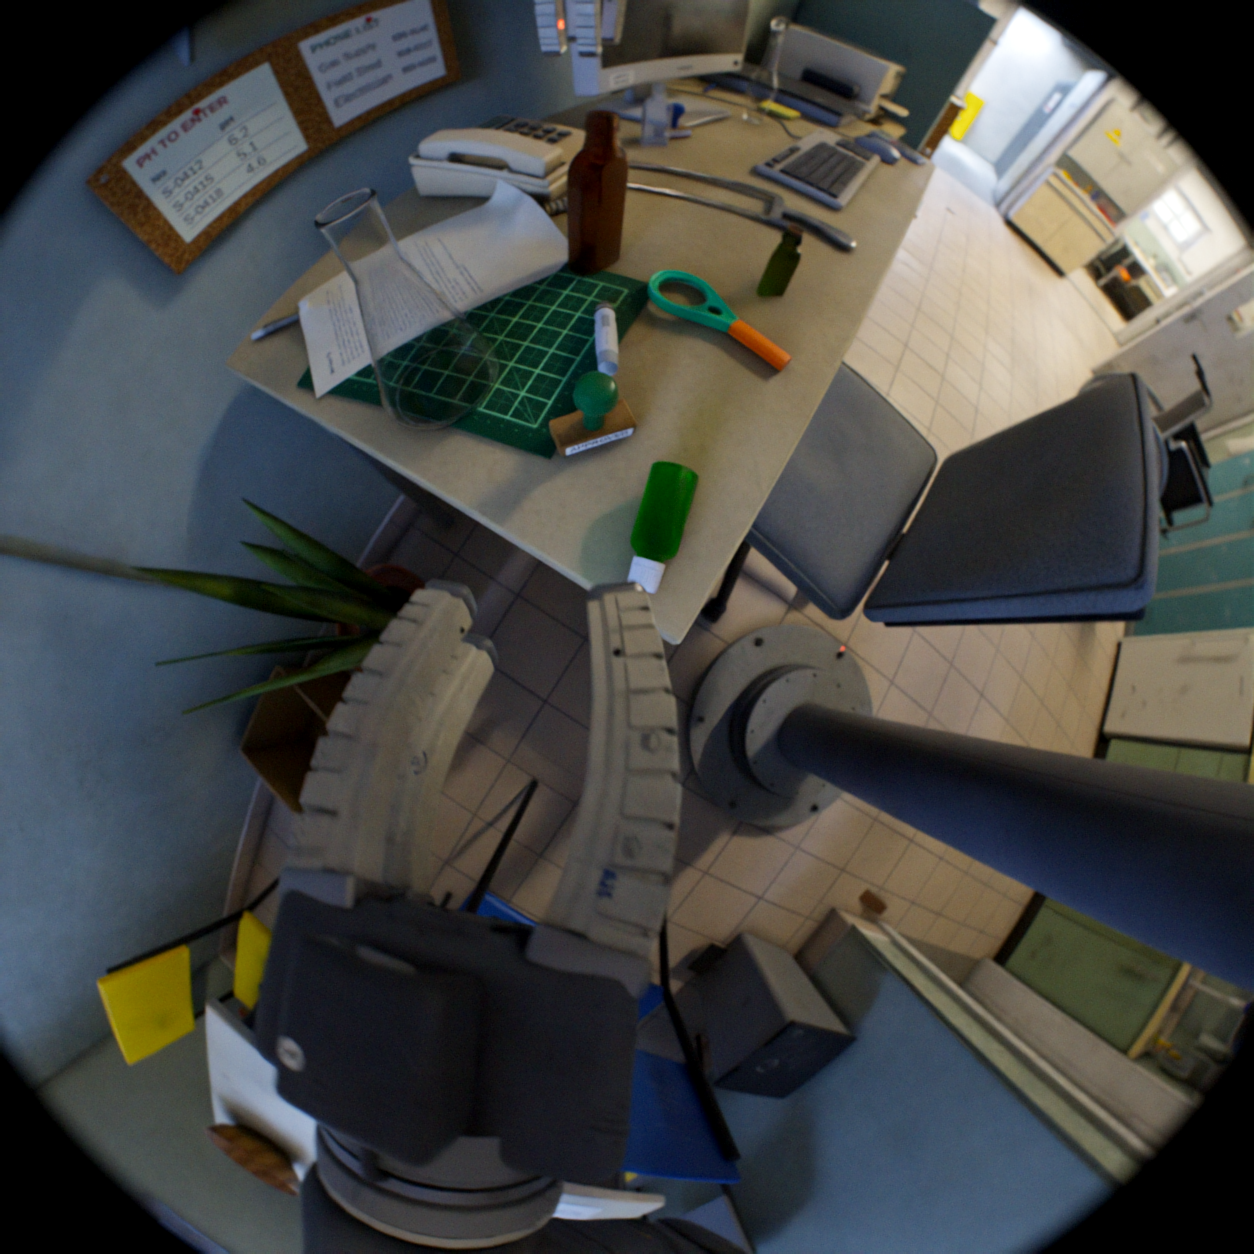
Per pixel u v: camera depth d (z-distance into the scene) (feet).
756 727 2.874
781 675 2.934
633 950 0.214
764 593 3.417
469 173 0.862
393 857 0.337
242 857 2.776
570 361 0.940
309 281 0.951
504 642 3.305
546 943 0.213
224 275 0.728
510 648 3.304
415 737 0.427
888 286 3.821
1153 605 3.105
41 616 0.573
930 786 1.288
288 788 2.427
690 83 1.187
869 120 1.473
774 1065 1.817
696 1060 1.184
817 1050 1.835
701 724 3.168
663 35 0.537
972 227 4.304
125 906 1.173
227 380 1.088
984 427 3.713
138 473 0.884
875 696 3.406
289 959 0.177
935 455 2.019
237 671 2.105
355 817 0.275
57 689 0.710
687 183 1.041
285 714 2.692
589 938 0.220
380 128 0.696
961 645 3.484
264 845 3.048
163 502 1.086
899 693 3.418
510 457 0.929
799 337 0.991
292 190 0.674
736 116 1.141
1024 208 3.569
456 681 0.481
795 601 3.425
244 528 1.683
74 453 0.529
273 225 0.742
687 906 3.218
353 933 0.201
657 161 1.051
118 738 1.161
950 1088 0.971
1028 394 3.859
